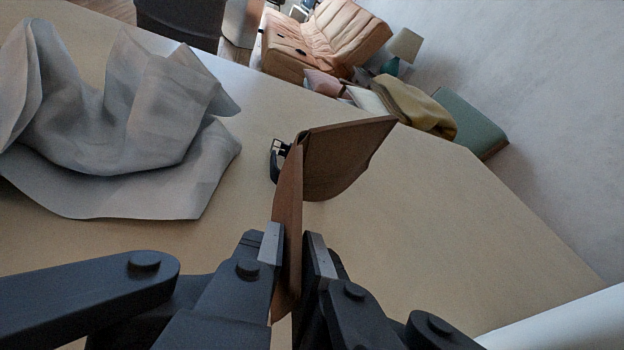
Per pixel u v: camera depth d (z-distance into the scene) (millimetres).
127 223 178
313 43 2859
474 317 262
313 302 61
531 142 1212
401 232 314
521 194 1207
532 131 1218
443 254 319
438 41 1909
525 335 159
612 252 909
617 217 915
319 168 130
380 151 471
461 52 1694
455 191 490
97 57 301
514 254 406
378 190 364
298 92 505
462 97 1616
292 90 499
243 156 286
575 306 157
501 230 452
